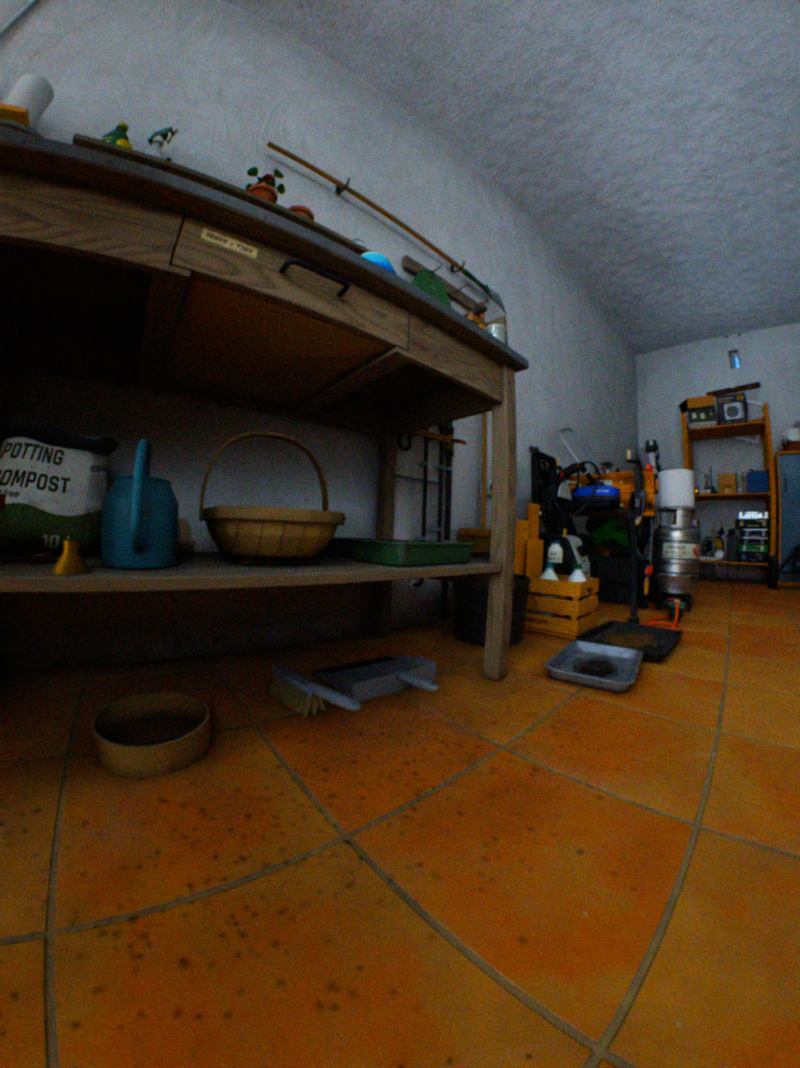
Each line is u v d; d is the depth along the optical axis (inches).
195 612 36.23
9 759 13.51
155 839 11.71
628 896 9.19
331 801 16.31
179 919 8.20
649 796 14.93
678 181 57.82
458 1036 5.11
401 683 31.49
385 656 40.79
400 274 54.25
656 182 60.62
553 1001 5.79
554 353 91.16
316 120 41.76
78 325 24.24
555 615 52.52
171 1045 3.94
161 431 33.54
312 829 14.12
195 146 31.21
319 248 19.17
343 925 9.11
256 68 33.71
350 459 48.93
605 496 65.28
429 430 57.36
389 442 49.14
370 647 44.15
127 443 31.46
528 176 68.96
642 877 9.93
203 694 27.29
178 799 14.67
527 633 51.81
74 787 13.34
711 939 6.23
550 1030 4.89
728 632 45.54
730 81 28.80
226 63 30.68
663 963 6.04
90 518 21.92
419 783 18.17
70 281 18.57
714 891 8.11
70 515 20.60
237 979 6.49
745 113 33.58
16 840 8.88
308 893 10.43
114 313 23.62
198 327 21.92
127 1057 3.21
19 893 6.73
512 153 62.73
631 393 145.91
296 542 23.46
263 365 28.68
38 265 16.07
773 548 95.00
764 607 61.61
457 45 37.97
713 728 20.39
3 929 5.16
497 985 6.65
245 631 39.85
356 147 47.11
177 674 30.52
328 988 6.64
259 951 7.65
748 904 6.93
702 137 43.74
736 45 21.60
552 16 29.01
